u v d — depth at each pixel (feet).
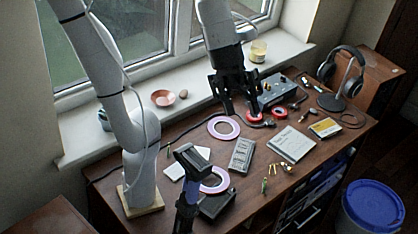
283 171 4.518
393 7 6.046
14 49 3.119
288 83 5.485
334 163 5.342
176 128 4.855
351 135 5.064
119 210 3.944
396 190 8.180
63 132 4.362
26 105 3.486
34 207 4.292
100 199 4.253
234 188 4.277
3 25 2.955
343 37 6.914
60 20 2.888
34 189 4.137
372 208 6.805
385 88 5.990
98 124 4.502
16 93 3.353
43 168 4.051
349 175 8.356
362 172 8.453
